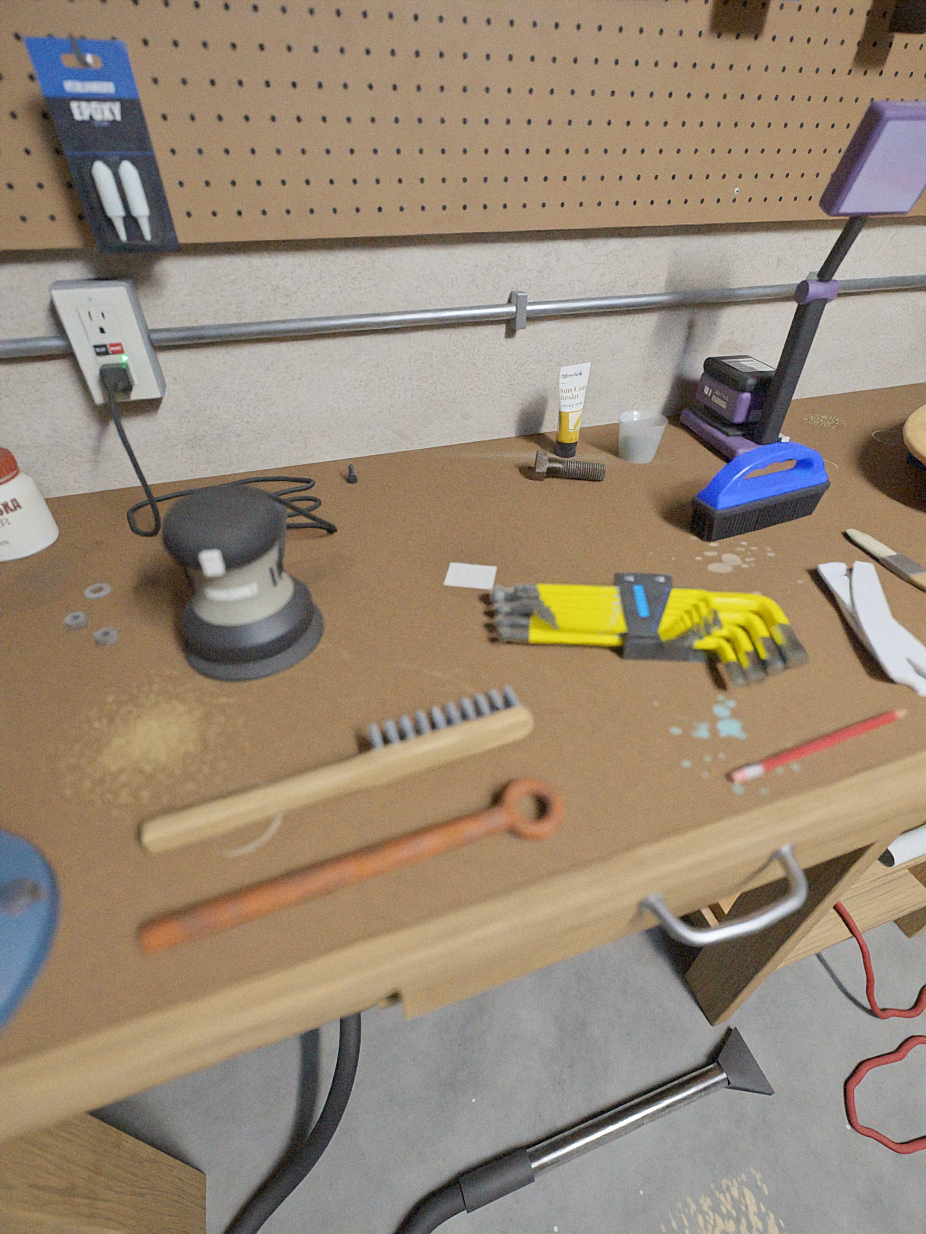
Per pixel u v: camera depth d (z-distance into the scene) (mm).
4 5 478
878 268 924
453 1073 998
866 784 405
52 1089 276
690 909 500
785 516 679
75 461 725
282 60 549
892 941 1164
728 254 831
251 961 317
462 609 559
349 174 618
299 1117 952
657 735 439
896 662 479
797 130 734
